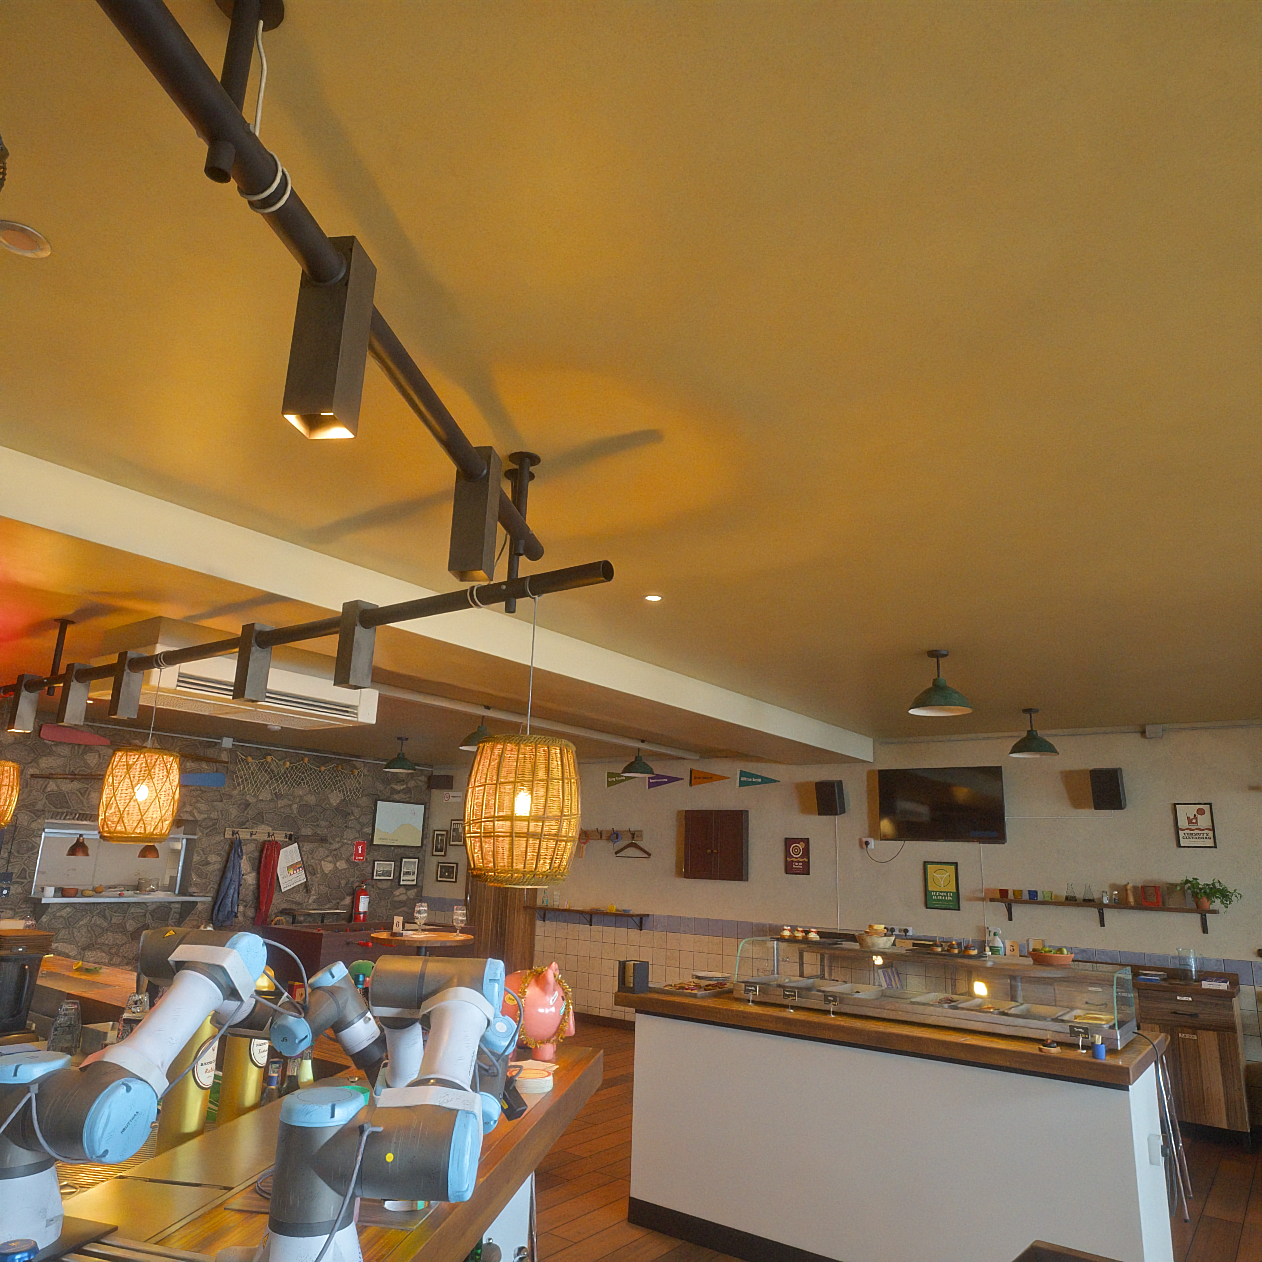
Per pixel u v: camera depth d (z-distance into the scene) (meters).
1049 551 3.074
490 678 4.589
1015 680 5.120
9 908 7.110
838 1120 3.487
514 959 9.386
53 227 1.637
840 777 7.684
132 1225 1.260
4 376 2.172
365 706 4.968
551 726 6.893
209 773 8.483
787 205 1.514
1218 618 3.776
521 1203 2.161
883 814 7.283
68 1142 1.045
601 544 3.171
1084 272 1.653
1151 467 2.422
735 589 3.629
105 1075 1.088
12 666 5.562
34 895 7.275
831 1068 3.546
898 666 4.881
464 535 2.034
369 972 5.564
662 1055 3.999
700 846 8.247
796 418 2.230
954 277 1.680
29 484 2.605
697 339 1.910
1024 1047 3.103
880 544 3.068
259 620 3.594
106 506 2.771
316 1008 1.425
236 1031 1.427
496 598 2.539
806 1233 3.468
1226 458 2.354
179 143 1.429
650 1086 4.001
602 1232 3.800
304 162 1.459
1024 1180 3.078
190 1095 1.704
